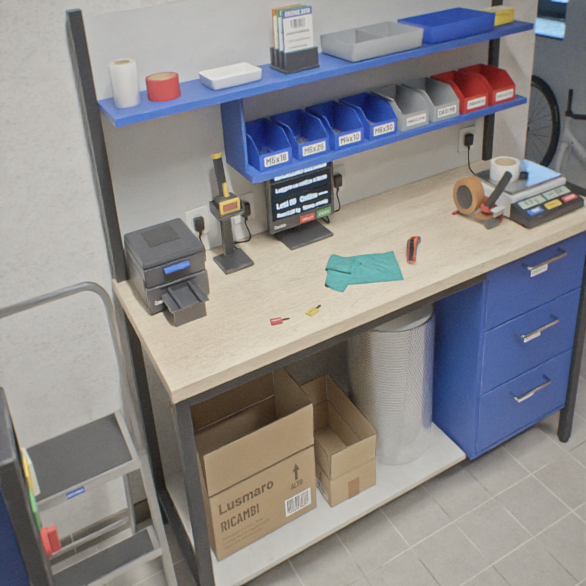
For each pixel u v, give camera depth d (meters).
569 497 2.514
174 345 1.823
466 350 2.355
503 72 2.498
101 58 1.906
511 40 2.704
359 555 2.371
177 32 1.989
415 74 2.477
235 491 2.106
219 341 1.822
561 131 4.698
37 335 2.125
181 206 2.185
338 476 2.287
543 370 2.520
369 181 2.538
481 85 2.424
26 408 2.190
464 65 2.579
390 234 2.283
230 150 2.143
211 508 2.078
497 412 2.463
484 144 2.759
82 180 2.031
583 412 2.893
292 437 2.152
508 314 2.300
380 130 2.218
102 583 1.817
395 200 2.518
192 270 1.969
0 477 0.910
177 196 2.166
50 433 2.264
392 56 2.127
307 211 2.292
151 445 2.399
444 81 2.428
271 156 2.045
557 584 2.217
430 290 1.999
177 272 1.947
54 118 1.931
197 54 2.041
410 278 2.026
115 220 2.065
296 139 2.223
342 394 2.494
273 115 2.224
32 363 2.148
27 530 0.959
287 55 1.999
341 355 2.821
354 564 2.342
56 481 1.789
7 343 2.085
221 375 1.717
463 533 2.415
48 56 1.868
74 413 2.284
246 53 2.119
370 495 2.360
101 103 1.905
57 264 2.080
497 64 2.631
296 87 2.249
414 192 2.567
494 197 2.212
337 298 1.962
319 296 1.979
